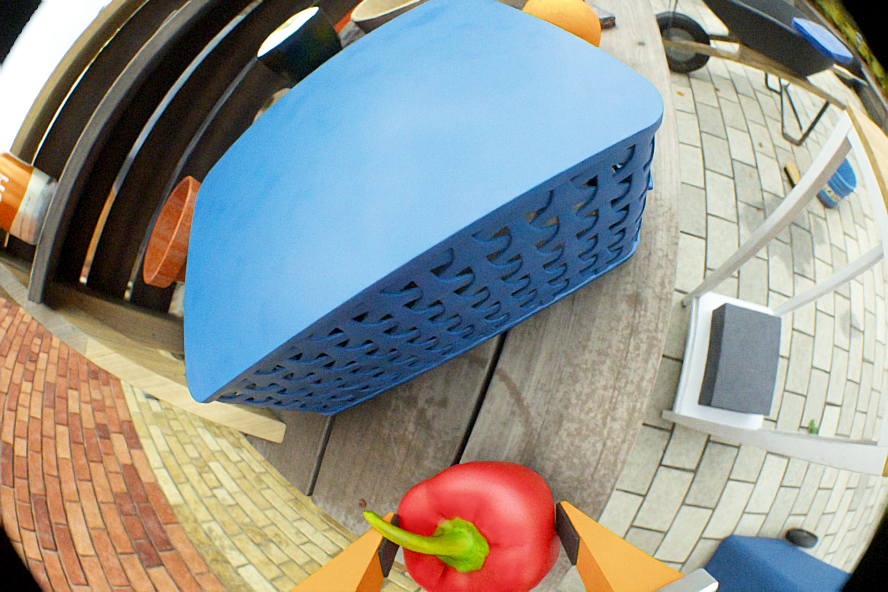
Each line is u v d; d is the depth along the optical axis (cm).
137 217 26.6
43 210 9.1
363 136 11.9
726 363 58.2
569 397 16.5
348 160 11.8
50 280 13.0
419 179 10.0
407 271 9.6
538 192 8.6
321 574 7.2
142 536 39.6
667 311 15.4
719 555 48.6
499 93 9.9
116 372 15.9
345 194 11.2
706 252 87.6
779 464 52.3
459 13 13.0
